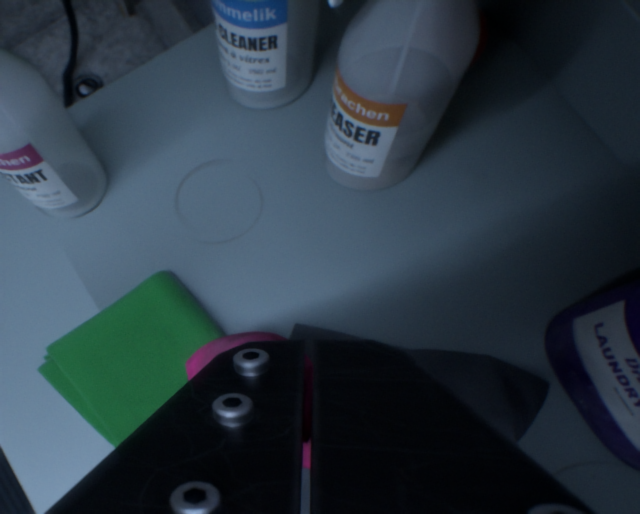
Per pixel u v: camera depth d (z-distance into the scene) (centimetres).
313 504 6.2
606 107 40.9
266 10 37.3
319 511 6.1
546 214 43.4
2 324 52.9
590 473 41.0
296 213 47.7
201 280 49.0
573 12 38.9
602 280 42.1
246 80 45.2
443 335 44.2
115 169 51.9
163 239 50.2
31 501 50.5
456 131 45.5
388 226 45.9
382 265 45.7
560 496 5.8
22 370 52.0
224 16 39.3
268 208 48.3
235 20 38.9
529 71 44.7
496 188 44.4
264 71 43.6
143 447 7.6
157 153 51.1
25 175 43.1
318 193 47.5
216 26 41.7
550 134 43.9
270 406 8.0
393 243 45.7
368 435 7.1
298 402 8.0
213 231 49.2
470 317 43.8
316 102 48.3
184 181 50.3
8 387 52.2
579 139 43.4
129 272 50.6
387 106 34.3
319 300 46.6
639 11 35.1
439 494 6.1
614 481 40.6
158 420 8.1
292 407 7.9
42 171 43.0
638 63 36.8
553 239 43.1
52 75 152.8
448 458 6.6
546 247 43.1
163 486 6.8
